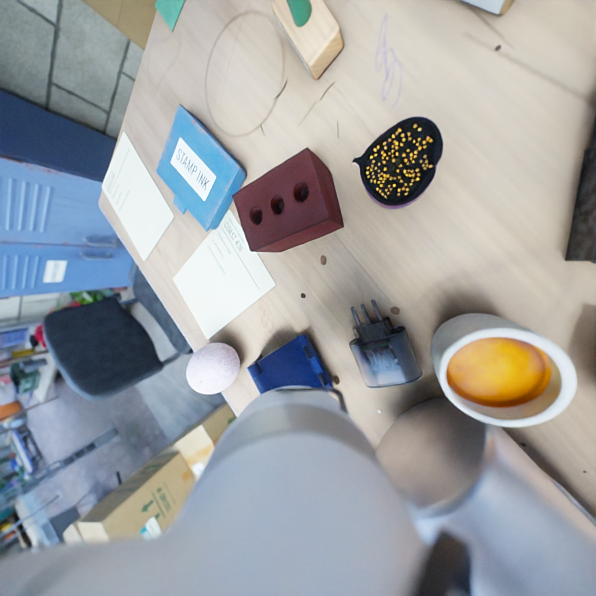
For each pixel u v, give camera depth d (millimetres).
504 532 98
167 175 247
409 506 75
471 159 145
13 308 1543
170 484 1098
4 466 5690
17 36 741
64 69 856
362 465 59
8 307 1514
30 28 744
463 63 138
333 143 180
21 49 765
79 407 3173
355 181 178
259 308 247
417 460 138
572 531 103
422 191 136
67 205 840
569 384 102
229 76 209
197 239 268
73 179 786
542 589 93
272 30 184
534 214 137
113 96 1001
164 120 254
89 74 905
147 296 1065
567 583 93
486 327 115
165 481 1089
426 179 134
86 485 3776
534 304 145
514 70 129
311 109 182
